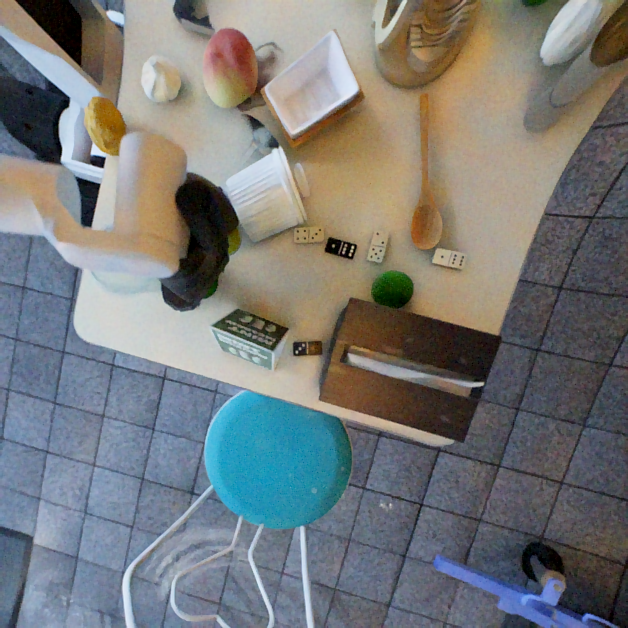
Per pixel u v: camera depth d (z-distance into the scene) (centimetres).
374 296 61.1
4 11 62.0
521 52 58.7
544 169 59.4
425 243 62.1
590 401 130.9
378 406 51.7
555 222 126.4
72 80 71.4
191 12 62.3
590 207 125.1
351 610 150.2
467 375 49.9
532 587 140.3
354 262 64.3
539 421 133.6
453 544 142.2
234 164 65.1
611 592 137.3
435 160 61.1
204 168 65.8
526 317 130.5
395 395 51.3
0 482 164.2
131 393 152.0
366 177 62.7
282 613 154.0
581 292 127.7
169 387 149.7
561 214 126.2
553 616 126.0
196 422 149.9
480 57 59.2
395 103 60.9
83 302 71.3
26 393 157.9
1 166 35.6
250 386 69.0
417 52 56.9
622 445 131.4
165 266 38.2
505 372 133.3
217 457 102.0
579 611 139.3
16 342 156.0
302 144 63.4
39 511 163.3
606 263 126.1
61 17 70.6
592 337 128.7
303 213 57.0
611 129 123.2
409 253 63.1
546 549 130.2
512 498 137.6
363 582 148.3
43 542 164.8
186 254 42.1
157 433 152.5
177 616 160.3
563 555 137.7
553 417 133.1
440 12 57.9
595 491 134.2
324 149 63.0
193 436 150.7
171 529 86.7
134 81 65.7
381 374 51.2
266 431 99.4
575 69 52.0
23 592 168.7
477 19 58.9
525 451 135.3
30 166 36.1
